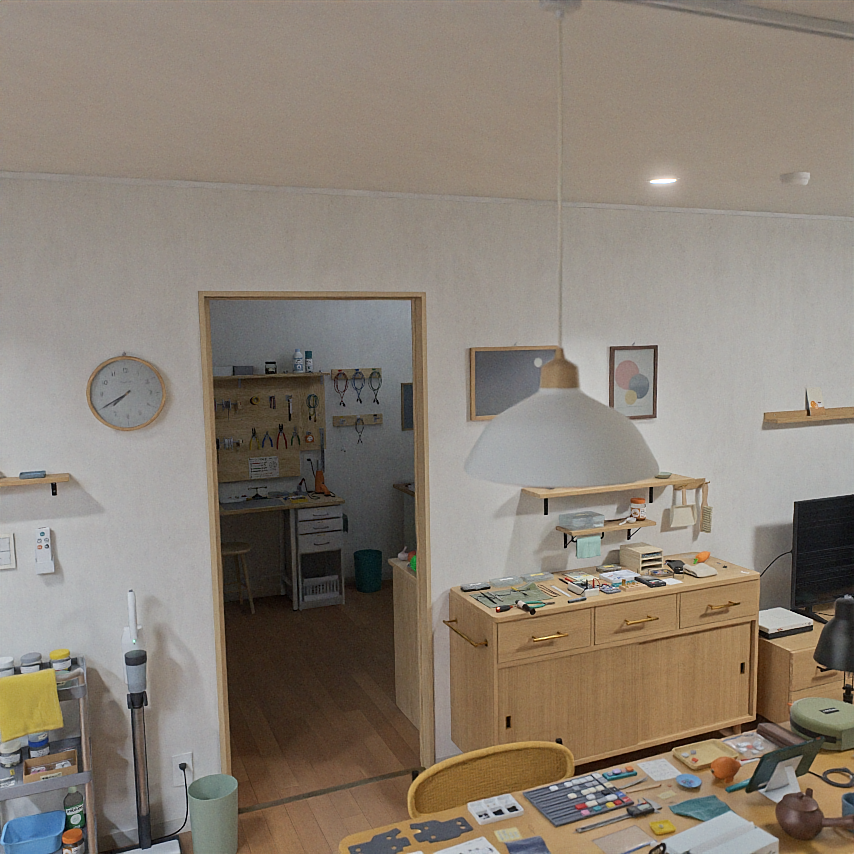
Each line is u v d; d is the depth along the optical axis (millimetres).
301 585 5723
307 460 5972
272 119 2108
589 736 3330
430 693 3479
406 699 4034
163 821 3100
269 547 5948
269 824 3173
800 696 3629
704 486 3897
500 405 3474
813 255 4082
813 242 4074
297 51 1609
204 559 3064
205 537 3058
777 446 4112
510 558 3576
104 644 2955
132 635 2839
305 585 5976
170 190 2893
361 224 3173
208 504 3043
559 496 3455
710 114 2132
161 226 2893
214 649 3112
